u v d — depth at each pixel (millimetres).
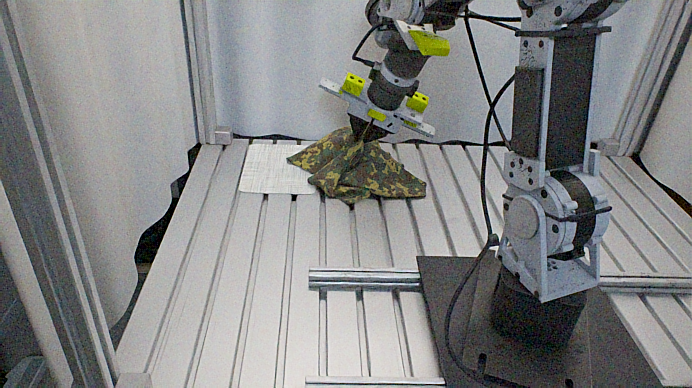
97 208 535
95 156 527
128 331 595
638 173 964
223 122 1020
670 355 601
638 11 919
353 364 570
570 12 439
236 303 640
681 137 890
